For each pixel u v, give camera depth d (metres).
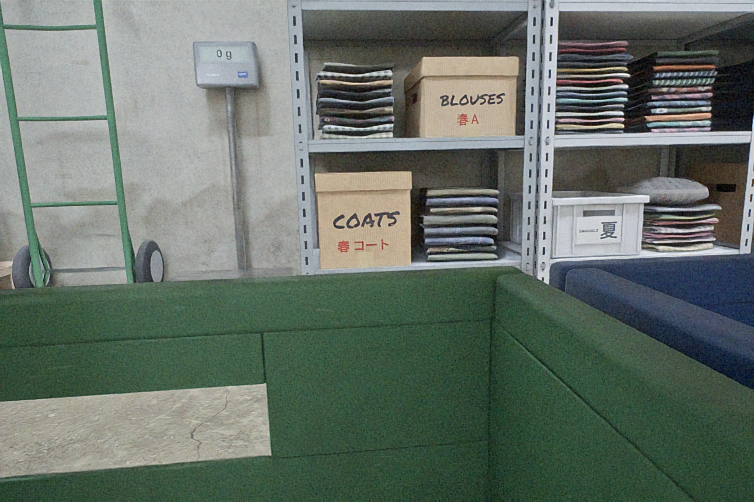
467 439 0.209
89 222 1.853
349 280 0.193
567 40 1.885
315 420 0.200
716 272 0.211
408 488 0.210
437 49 1.869
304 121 1.432
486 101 1.503
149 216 1.870
